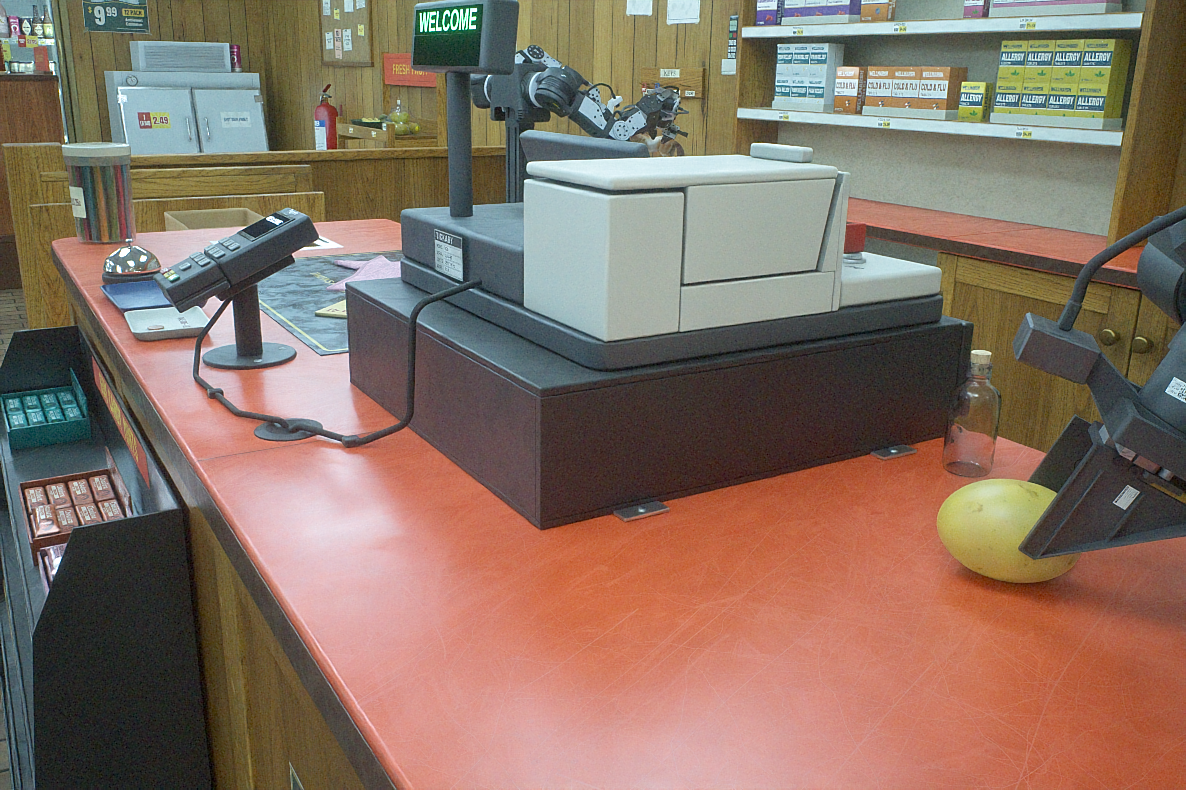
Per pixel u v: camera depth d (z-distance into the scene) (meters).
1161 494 0.600
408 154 3.560
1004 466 0.874
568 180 0.749
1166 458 0.583
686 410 0.777
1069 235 2.283
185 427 0.934
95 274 1.593
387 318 0.948
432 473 0.838
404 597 0.642
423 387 0.894
